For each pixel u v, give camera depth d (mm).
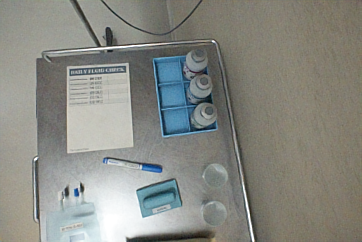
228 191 469
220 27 572
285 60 315
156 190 440
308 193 299
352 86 213
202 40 489
